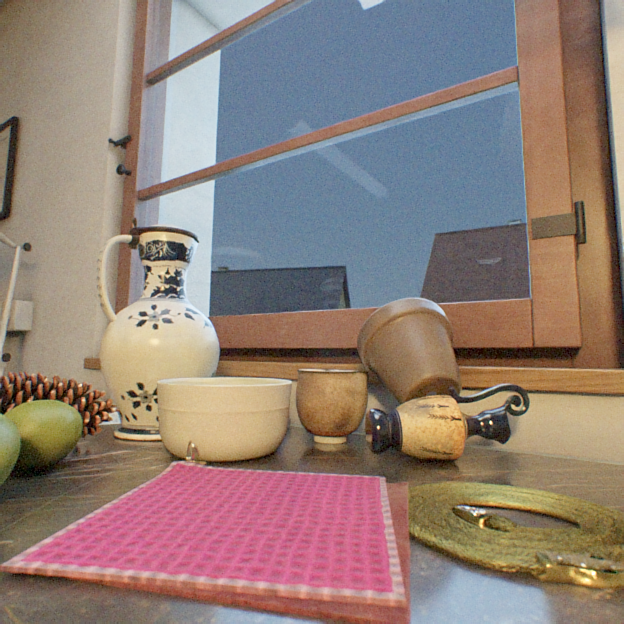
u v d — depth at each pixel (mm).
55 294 1117
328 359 707
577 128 540
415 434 393
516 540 224
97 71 1122
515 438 489
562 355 523
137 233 536
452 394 419
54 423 351
